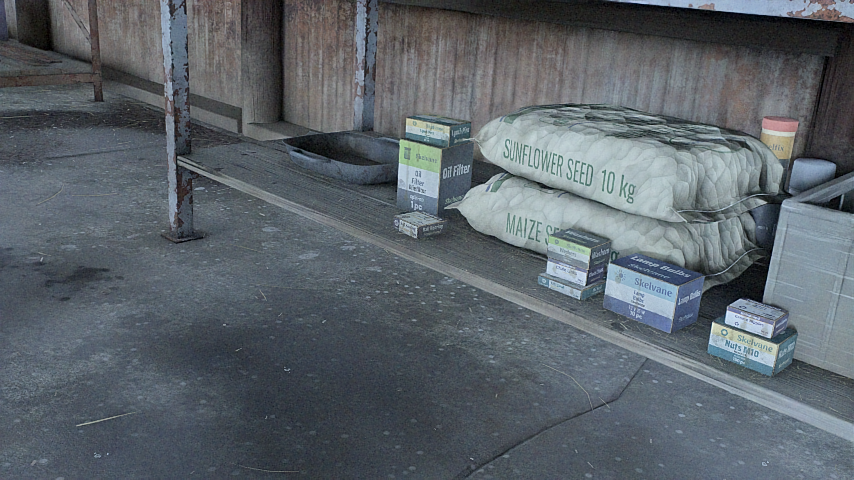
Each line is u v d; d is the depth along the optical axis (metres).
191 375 1.372
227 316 1.593
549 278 1.275
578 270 1.252
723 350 1.081
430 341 1.545
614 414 1.338
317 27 2.895
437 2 2.276
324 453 1.185
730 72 1.909
